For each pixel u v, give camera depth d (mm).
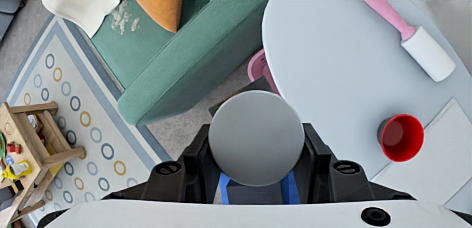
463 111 386
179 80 804
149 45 960
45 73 1626
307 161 92
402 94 410
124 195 74
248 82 1350
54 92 1625
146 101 813
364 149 436
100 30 1003
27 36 1643
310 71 439
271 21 441
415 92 404
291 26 435
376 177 433
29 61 1654
